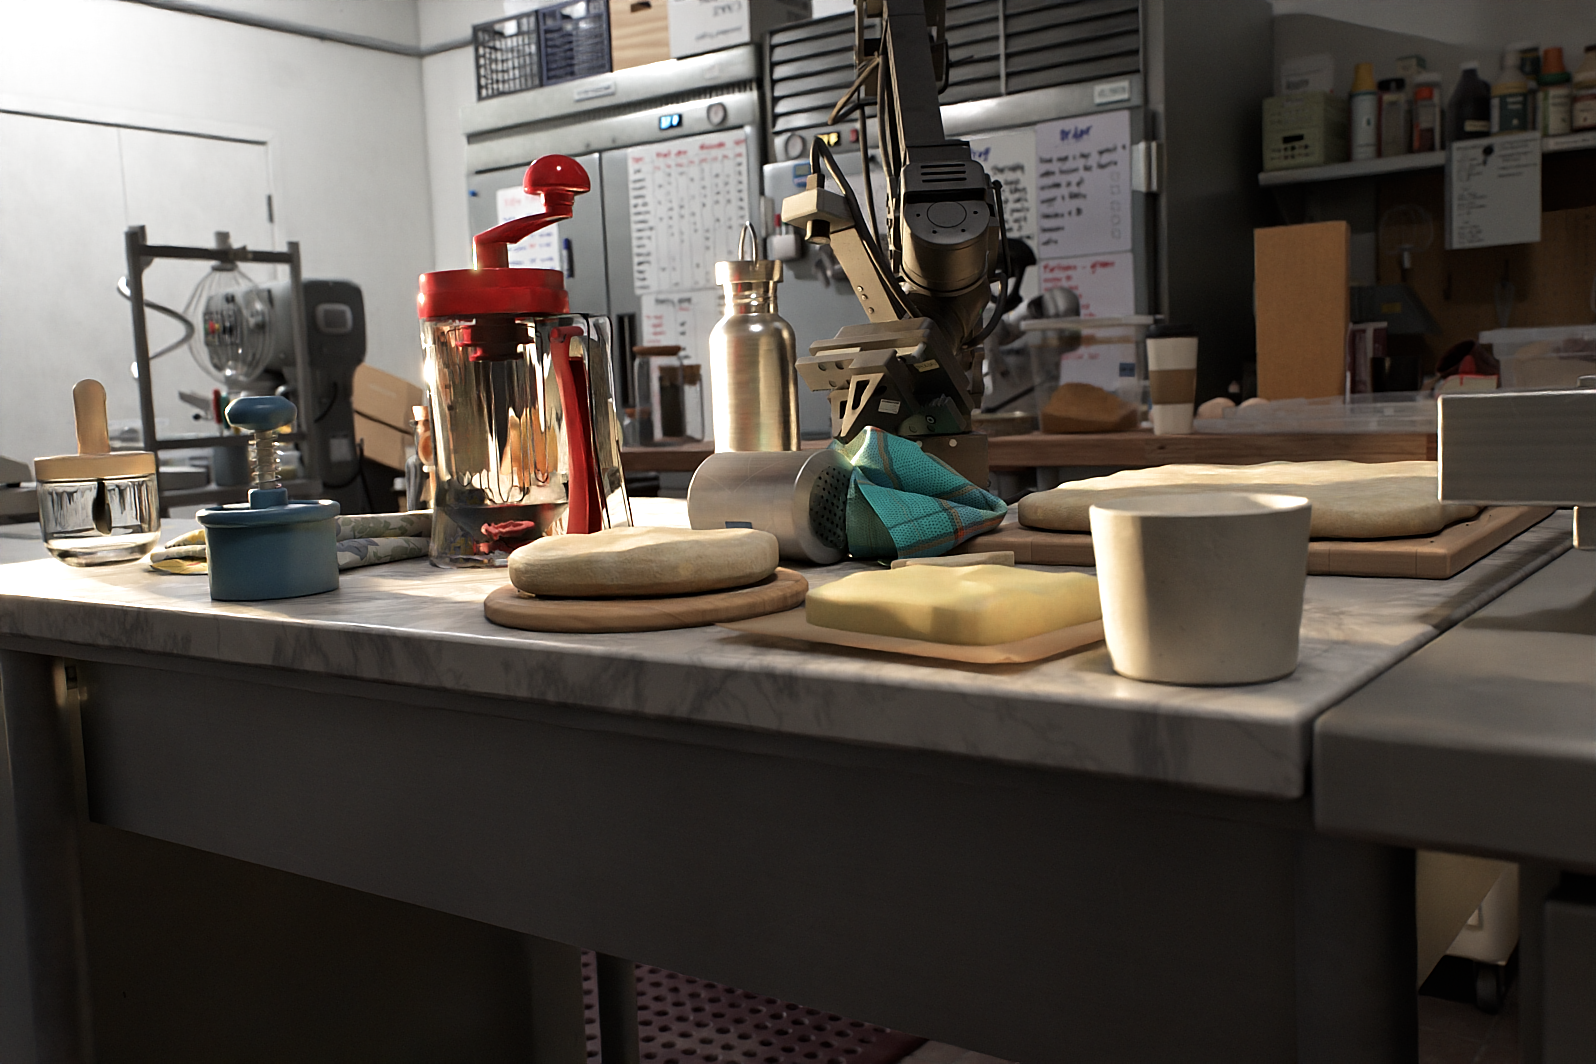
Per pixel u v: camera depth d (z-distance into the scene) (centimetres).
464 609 79.9
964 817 64.7
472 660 70.9
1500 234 399.6
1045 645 59.6
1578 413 57.5
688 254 485.3
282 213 630.5
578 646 66.9
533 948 159.5
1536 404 58.4
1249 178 443.6
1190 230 407.5
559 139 515.1
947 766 58.0
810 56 451.3
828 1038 226.6
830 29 445.2
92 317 566.6
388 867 89.1
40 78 549.5
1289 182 430.7
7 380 541.8
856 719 57.9
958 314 101.6
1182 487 91.4
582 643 67.4
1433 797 45.4
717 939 74.0
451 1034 150.6
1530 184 394.2
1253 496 57.5
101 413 110.9
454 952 150.6
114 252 573.1
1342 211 454.6
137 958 123.2
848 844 68.6
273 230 628.6
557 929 80.9
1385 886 51.1
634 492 355.8
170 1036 125.8
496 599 74.5
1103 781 54.1
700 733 65.5
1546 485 58.4
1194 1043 59.4
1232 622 51.9
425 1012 147.8
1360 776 46.7
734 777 72.2
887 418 97.2
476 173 541.3
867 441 93.5
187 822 101.6
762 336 120.8
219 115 607.7
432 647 72.5
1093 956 61.7
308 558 88.2
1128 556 53.0
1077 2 399.1
